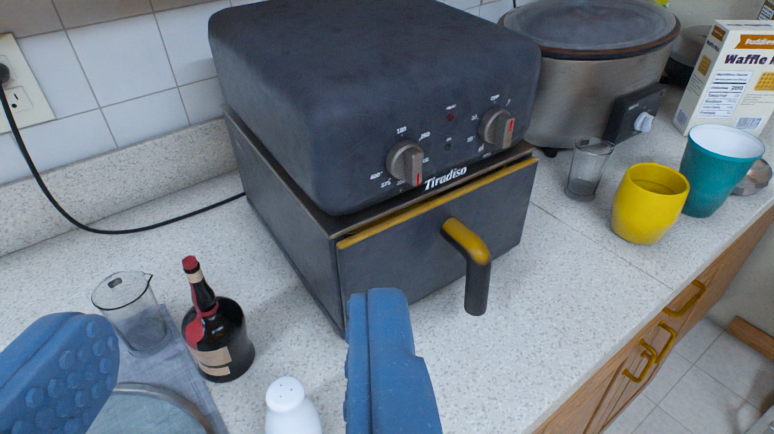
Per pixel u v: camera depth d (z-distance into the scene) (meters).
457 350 0.537
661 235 0.652
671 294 0.611
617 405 1.150
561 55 0.715
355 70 0.400
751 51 0.790
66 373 0.079
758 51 0.790
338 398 0.494
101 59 0.625
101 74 0.634
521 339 0.548
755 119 0.868
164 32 0.655
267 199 0.594
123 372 0.518
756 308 1.528
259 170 0.572
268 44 0.453
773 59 0.797
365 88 0.382
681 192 0.641
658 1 1.265
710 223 0.703
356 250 0.440
